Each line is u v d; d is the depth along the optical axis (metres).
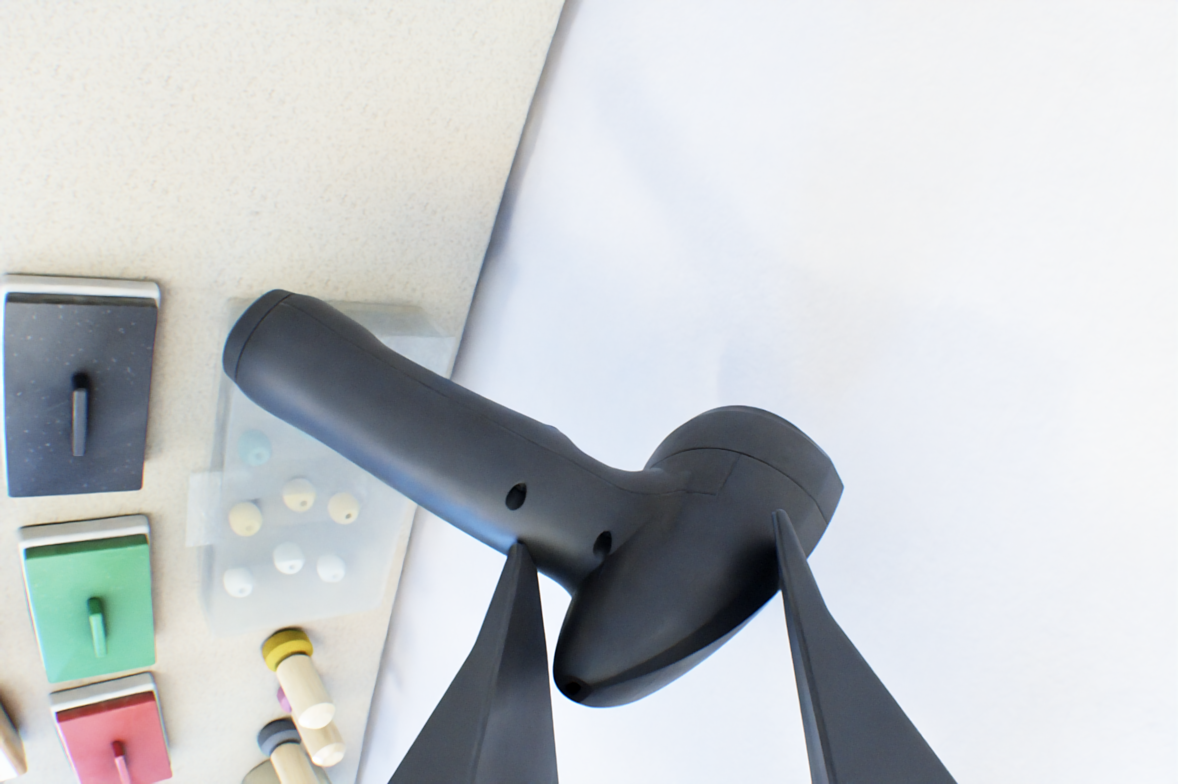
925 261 0.204
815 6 0.223
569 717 0.342
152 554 0.312
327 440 0.167
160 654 0.345
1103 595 0.168
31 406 0.223
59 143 0.203
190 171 0.238
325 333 0.168
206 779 0.422
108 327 0.229
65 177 0.210
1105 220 0.164
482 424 0.170
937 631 0.205
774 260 0.244
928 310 0.204
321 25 0.238
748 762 0.261
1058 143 0.171
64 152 0.205
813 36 0.225
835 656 0.123
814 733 0.121
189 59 0.216
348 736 0.494
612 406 0.308
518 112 0.311
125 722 0.326
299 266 0.287
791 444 0.182
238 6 0.217
